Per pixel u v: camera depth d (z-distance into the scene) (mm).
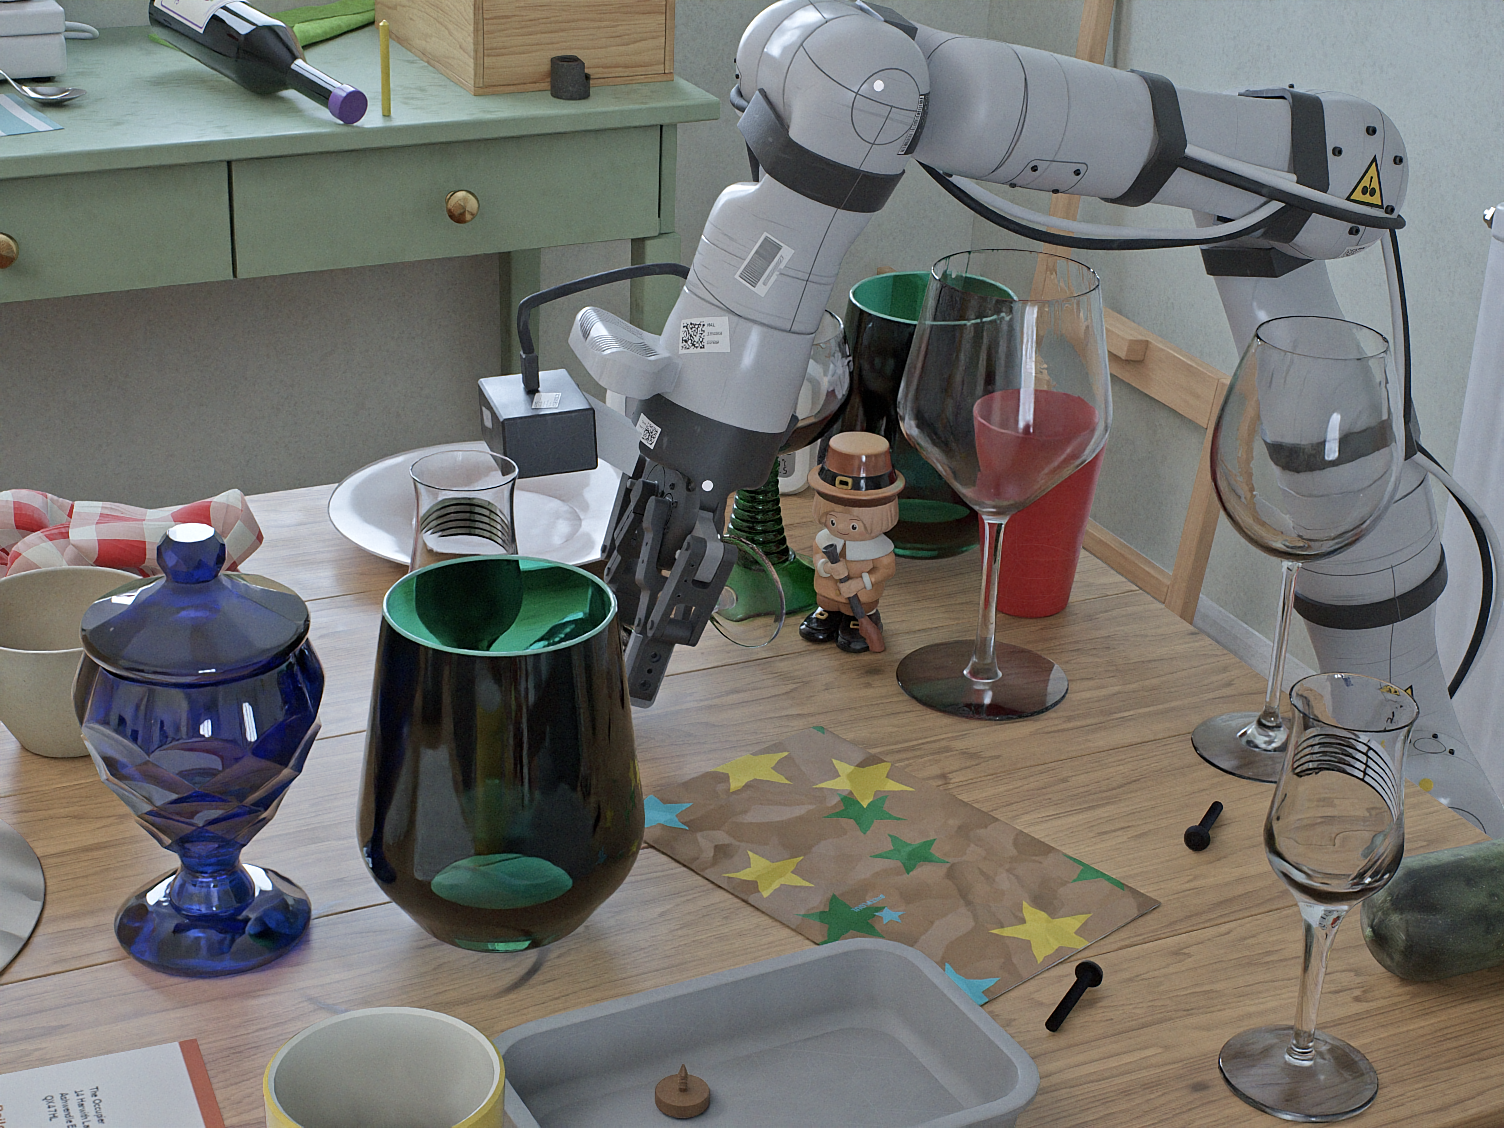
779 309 1218
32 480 2906
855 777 1254
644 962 1099
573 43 2546
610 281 1243
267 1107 843
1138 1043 1058
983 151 1242
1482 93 2428
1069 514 1400
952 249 3341
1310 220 1341
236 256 2412
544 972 1089
